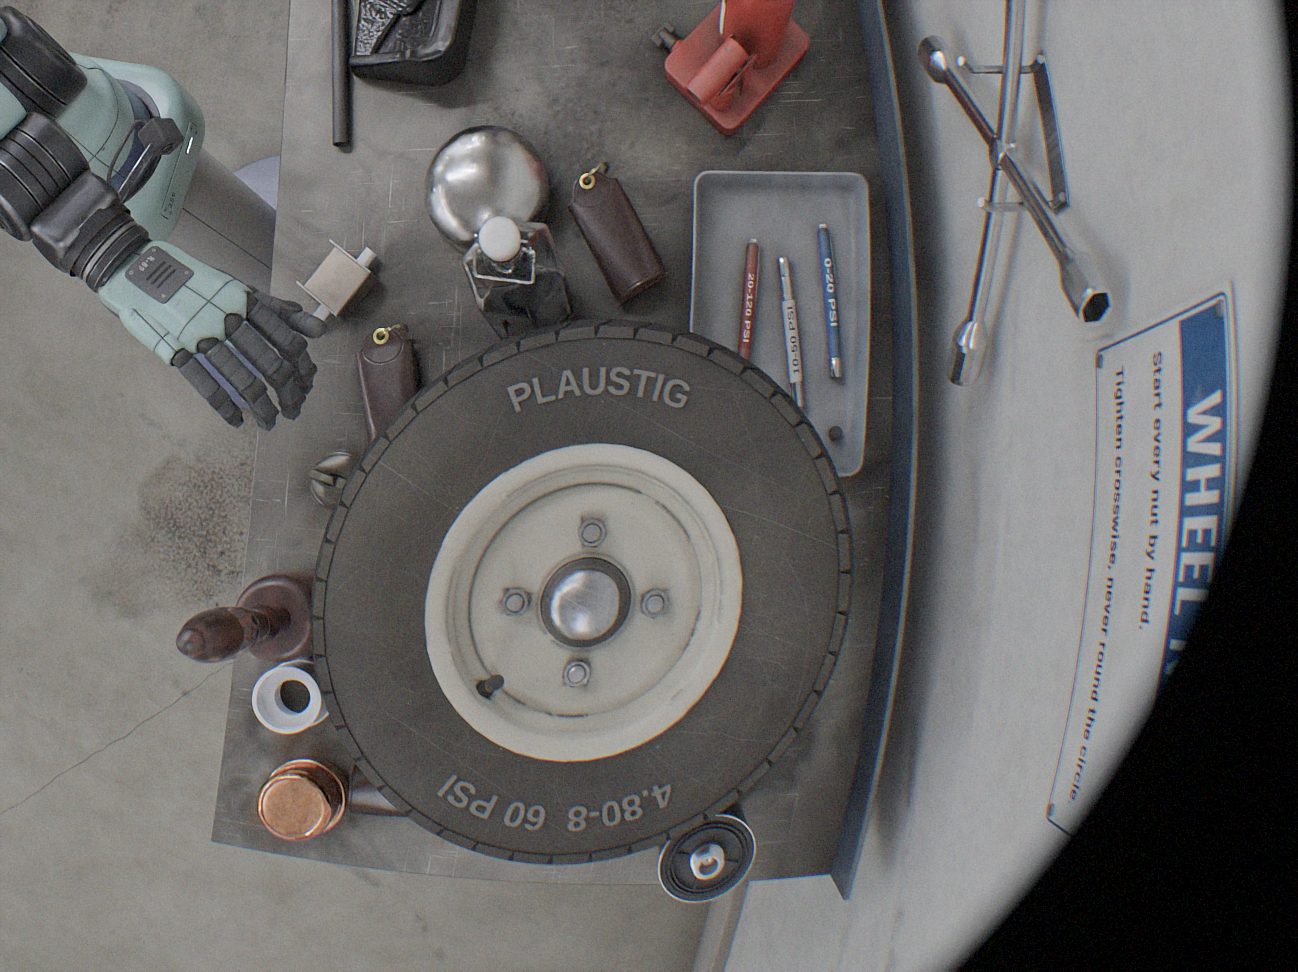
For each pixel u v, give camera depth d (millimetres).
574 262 861
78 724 1773
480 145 872
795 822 596
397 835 749
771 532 555
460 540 659
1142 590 264
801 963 638
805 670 509
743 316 765
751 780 499
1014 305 511
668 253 825
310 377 725
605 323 670
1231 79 230
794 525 547
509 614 636
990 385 547
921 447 707
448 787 585
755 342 763
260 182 1937
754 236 791
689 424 606
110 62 1247
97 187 757
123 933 1574
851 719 610
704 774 513
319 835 777
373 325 924
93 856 1660
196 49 2147
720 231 806
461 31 931
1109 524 318
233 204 1411
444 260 915
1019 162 463
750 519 569
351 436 899
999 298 542
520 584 654
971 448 573
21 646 1877
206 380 697
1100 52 369
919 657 604
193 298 716
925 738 534
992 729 410
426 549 666
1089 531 341
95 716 1766
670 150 852
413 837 742
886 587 626
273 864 1525
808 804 597
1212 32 244
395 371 875
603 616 596
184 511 1837
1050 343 442
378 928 1401
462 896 1367
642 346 638
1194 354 255
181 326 704
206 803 1619
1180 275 279
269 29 2088
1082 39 392
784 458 566
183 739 1682
